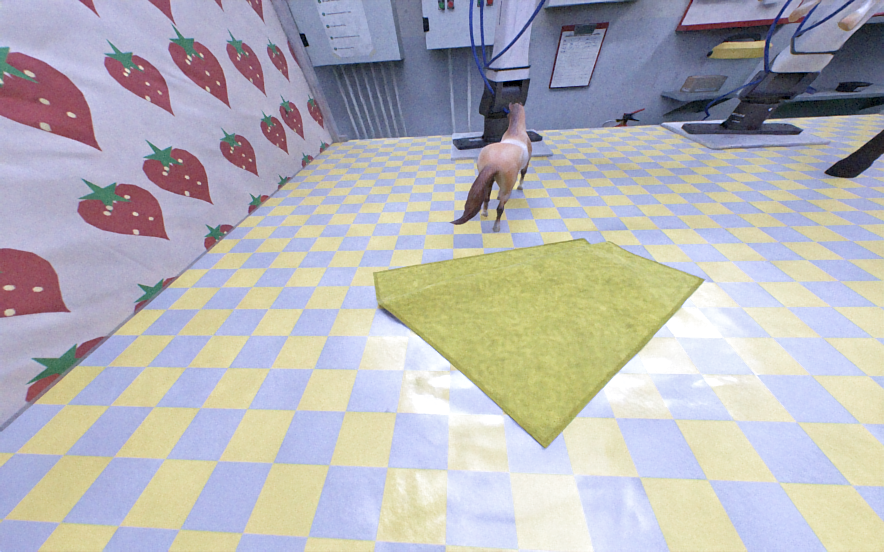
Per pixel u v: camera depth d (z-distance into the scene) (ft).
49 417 0.691
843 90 4.868
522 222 1.261
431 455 0.581
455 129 6.025
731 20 4.401
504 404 0.645
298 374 0.742
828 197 1.273
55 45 0.777
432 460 0.574
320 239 1.249
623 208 1.304
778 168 1.536
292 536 0.497
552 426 0.604
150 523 0.523
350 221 1.359
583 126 5.913
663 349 0.736
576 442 0.584
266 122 1.613
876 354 0.692
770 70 1.606
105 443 0.637
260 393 0.707
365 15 4.111
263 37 1.606
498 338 0.784
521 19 1.406
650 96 5.392
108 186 0.886
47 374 0.747
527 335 0.786
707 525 0.478
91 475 0.589
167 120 1.069
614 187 1.475
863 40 4.607
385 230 1.276
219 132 1.298
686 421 0.602
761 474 0.526
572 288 0.904
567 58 4.860
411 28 4.594
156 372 0.772
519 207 1.368
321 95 2.133
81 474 0.592
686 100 5.070
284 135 1.774
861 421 0.583
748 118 1.851
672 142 1.955
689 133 1.998
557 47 4.736
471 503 0.518
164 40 1.066
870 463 0.529
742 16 4.359
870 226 1.090
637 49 4.771
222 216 1.302
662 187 1.443
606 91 5.333
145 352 0.827
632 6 4.314
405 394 0.684
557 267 0.947
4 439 0.657
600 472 0.543
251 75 1.506
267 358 0.786
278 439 0.622
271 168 1.645
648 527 0.480
